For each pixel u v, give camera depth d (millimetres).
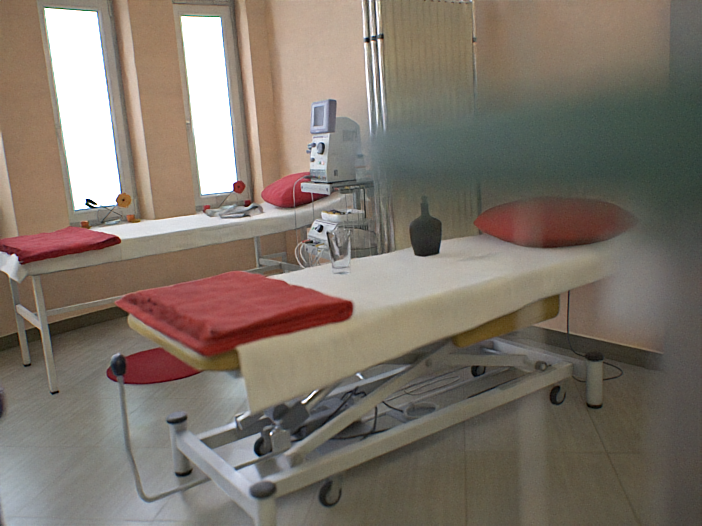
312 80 4381
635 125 91
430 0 2978
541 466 2084
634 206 95
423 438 2331
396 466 2149
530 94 109
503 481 2013
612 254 312
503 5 3094
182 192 4542
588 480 1984
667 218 92
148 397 2903
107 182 4401
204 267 4699
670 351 264
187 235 3306
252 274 2179
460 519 1833
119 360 1816
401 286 2059
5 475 2280
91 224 4349
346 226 3242
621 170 95
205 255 4692
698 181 86
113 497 2083
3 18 3683
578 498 1894
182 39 4598
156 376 3148
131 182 4495
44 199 3926
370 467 2155
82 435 2560
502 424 2395
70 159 4221
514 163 112
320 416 2161
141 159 4421
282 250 4992
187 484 1941
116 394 2967
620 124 93
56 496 2114
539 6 2944
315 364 1671
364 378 2598
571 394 2614
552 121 103
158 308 1856
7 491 2169
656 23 2553
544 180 108
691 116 84
